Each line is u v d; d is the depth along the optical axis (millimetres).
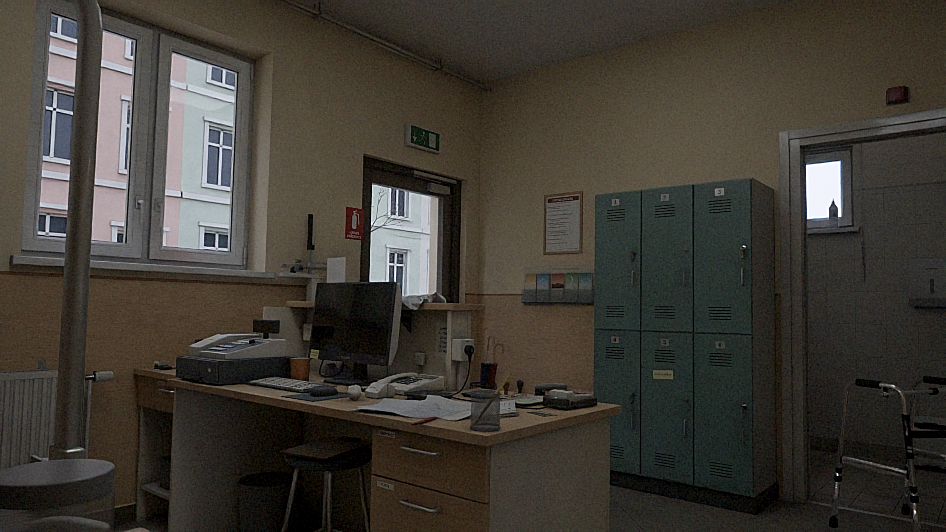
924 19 3399
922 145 4787
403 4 3960
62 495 437
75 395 618
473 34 4374
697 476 3558
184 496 2743
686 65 4215
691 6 3916
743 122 3962
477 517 1665
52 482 437
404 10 4040
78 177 626
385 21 4201
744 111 3962
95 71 639
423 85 4789
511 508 1736
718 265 3553
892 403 4811
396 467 1863
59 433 611
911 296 4667
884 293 4885
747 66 3966
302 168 3942
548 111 4887
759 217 3574
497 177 5163
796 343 3695
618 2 3883
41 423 2738
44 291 2867
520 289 4954
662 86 4313
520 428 1743
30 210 2980
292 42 3908
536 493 1829
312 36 4024
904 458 4741
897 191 4870
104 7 3266
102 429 3037
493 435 1651
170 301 3299
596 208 4058
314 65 4030
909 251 4800
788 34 3826
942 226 4681
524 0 3880
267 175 3767
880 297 4899
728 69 4039
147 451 3155
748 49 3968
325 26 4103
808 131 3711
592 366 4522
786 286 3736
